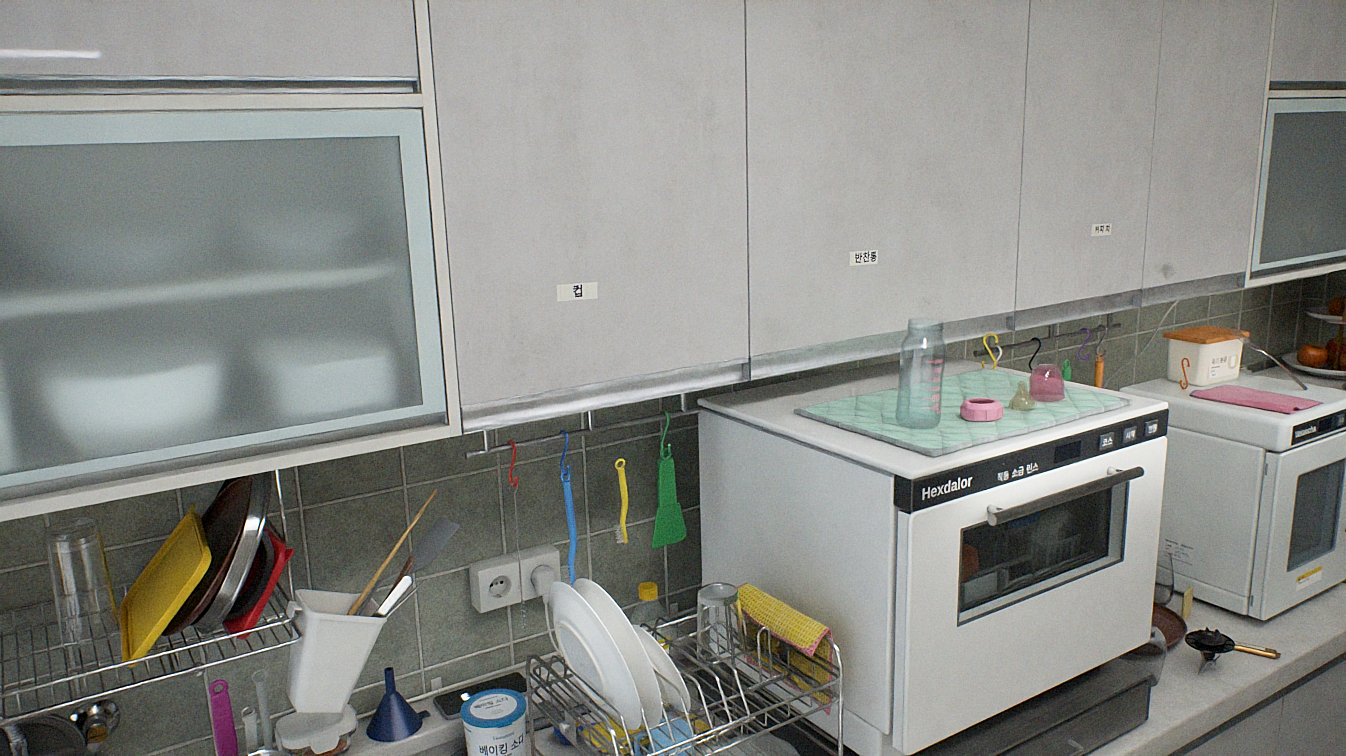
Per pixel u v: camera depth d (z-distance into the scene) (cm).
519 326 133.0
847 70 154.9
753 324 153.8
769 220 152.0
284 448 121.0
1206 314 282.5
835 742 141.2
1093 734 161.0
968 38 167.4
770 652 140.0
